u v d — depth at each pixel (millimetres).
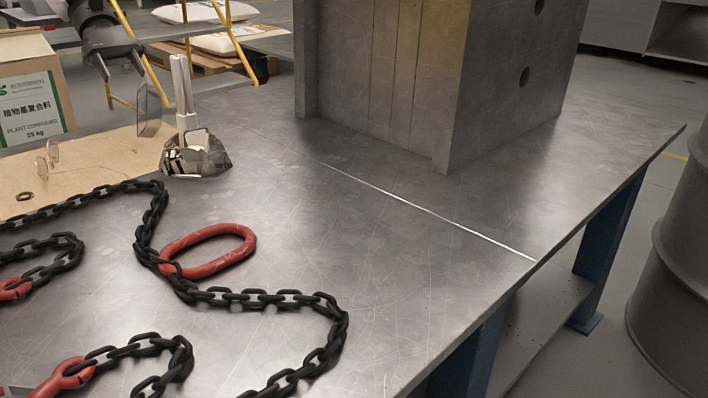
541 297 1327
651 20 4021
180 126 1004
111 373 512
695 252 1202
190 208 796
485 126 966
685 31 4204
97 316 582
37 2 3075
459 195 860
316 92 1144
